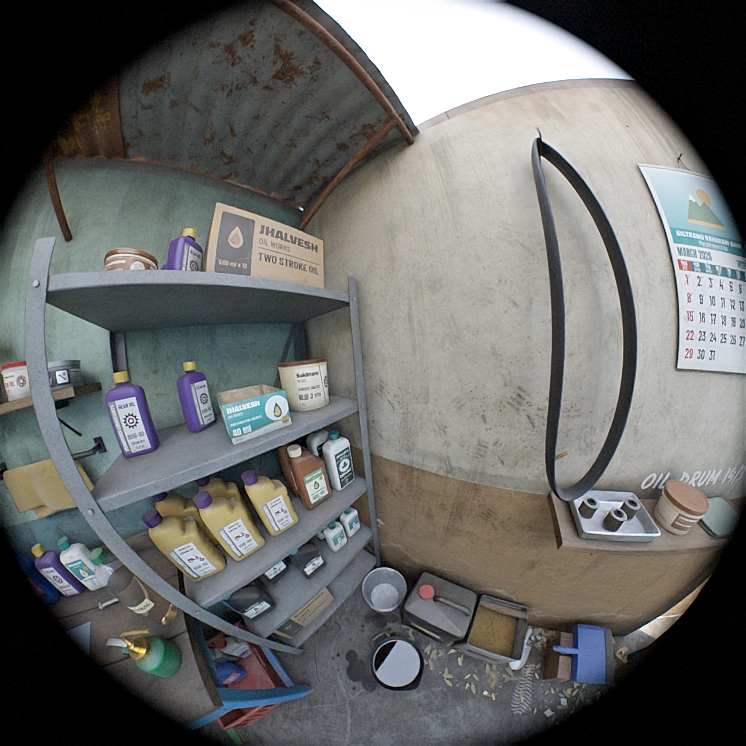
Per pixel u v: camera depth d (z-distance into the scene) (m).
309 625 0.335
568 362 0.222
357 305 0.510
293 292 0.344
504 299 0.286
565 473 0.229
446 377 0.405
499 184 0.206
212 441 0.284
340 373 0.641
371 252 0.465
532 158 0.117
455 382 0.392
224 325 0.480
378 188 0.390
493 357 0.326
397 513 0.590
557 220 0.163
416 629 0.337
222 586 0.168
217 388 0.474
